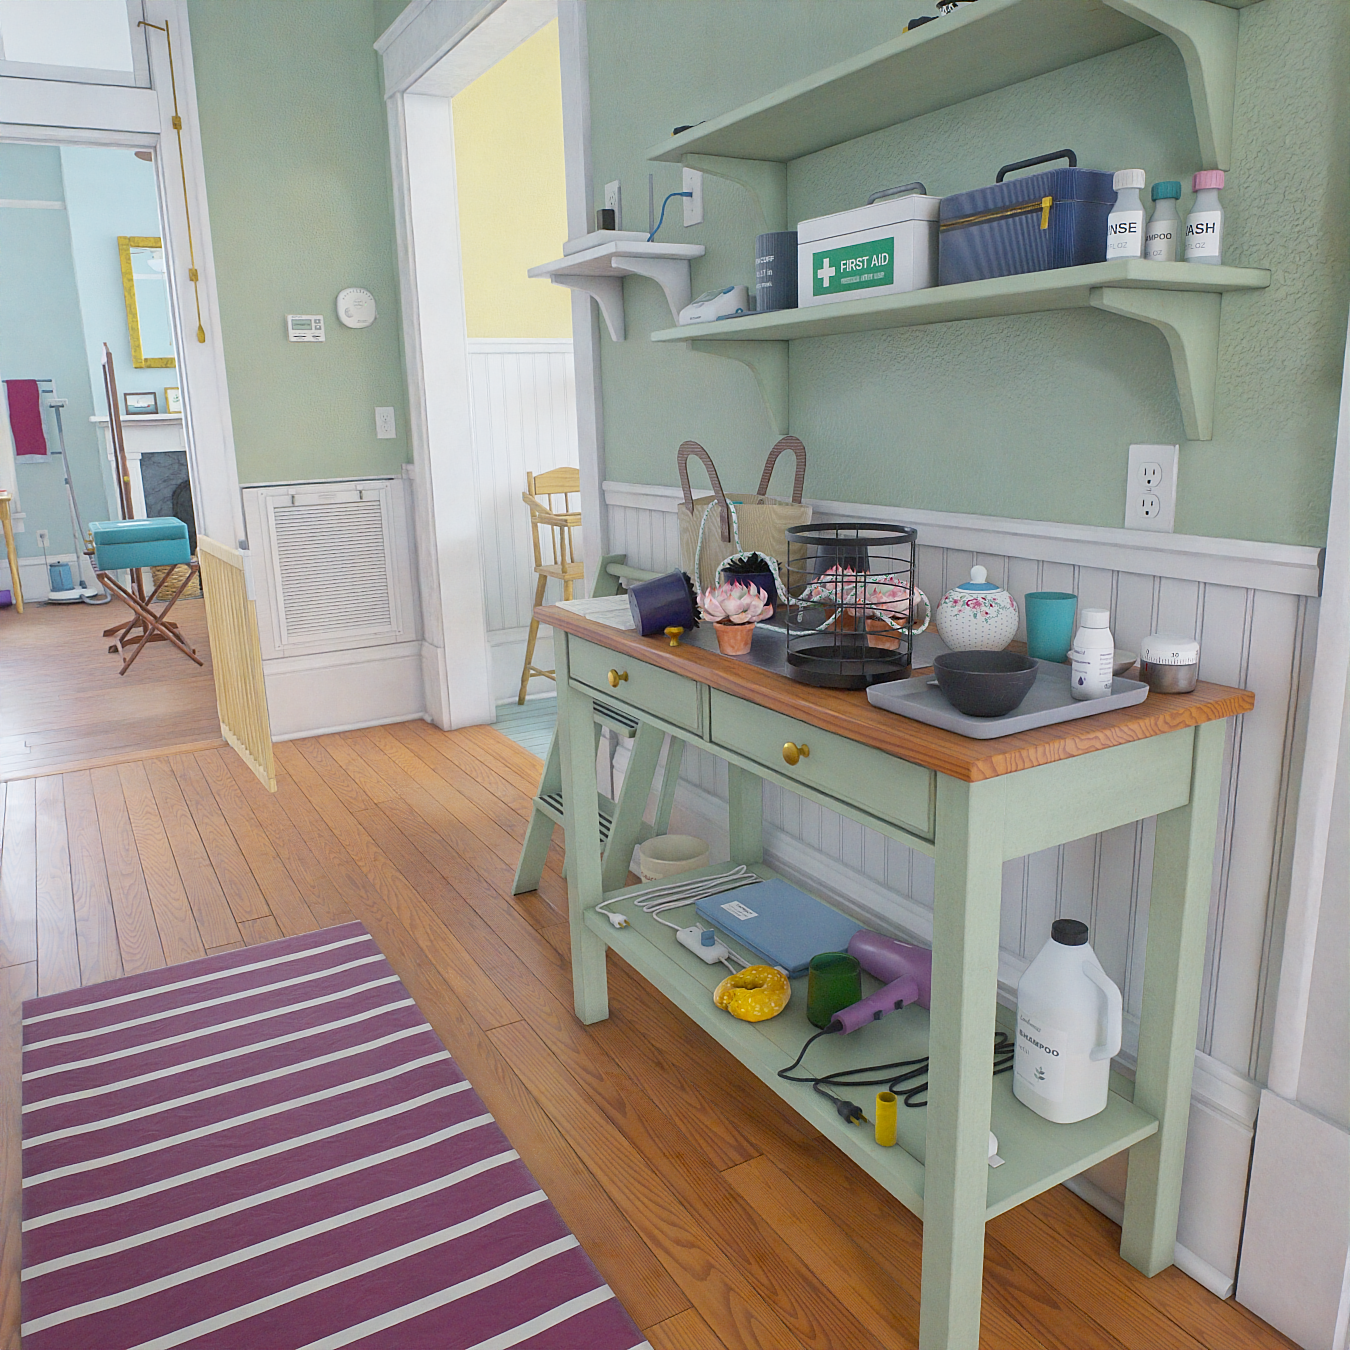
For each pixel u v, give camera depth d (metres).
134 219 7.146
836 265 1.547
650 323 2.413
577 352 2.710
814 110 1.582
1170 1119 1.392
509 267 4.163
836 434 1.911
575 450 4.435
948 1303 1.239
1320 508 1.199
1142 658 1.286
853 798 1.268
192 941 2.485
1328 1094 1.268
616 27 2.361
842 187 1.806
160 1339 1.383
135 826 3.211
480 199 4.061
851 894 2.026
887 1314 1.404
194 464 3.775
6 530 6.896
